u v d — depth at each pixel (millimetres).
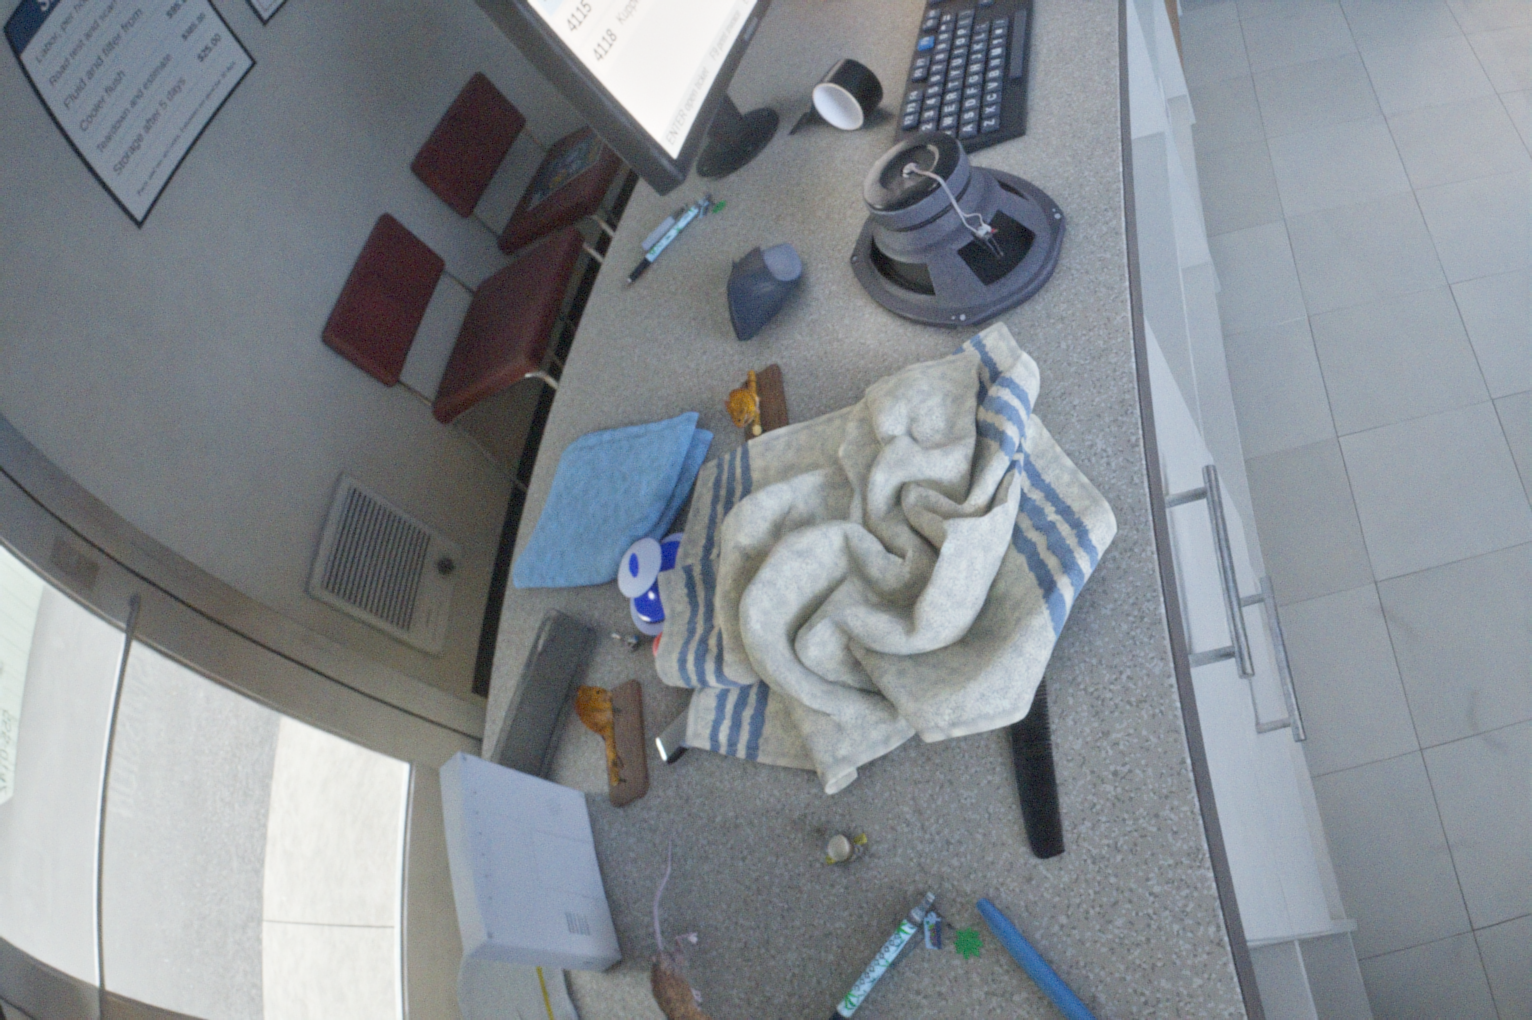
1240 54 2277
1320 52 2266
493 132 1415
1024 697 456
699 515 529
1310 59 2250
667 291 660
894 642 443
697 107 578
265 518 729
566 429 583
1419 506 1586
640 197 743
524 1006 337
